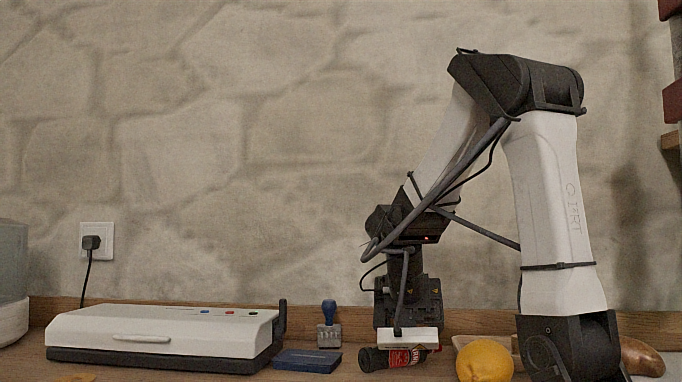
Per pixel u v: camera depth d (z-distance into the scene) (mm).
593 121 870
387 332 663
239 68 997
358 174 940
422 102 933
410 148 922
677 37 523
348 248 931
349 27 973
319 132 960
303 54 977
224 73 1001
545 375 385
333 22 982
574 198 421
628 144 855
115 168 1040
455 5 935
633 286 834
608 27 880
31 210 1065
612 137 860
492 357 585
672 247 828
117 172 1038
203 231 985
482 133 538
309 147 962
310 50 975
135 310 810
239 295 967
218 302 949
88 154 1045
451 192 596
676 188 840
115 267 1020
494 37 912
